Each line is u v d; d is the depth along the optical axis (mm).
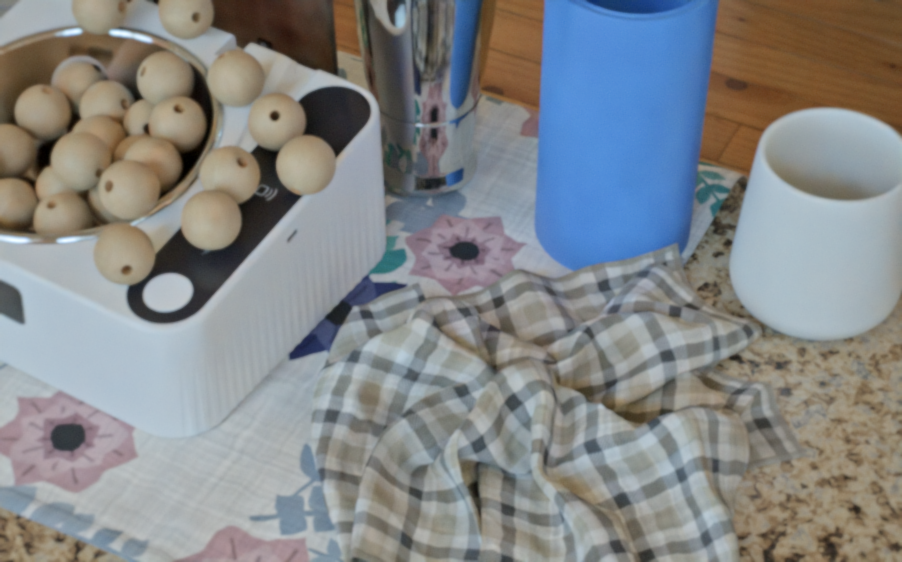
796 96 2827
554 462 1052
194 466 1069
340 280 1152
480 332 1102
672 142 1121
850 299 1116
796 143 1148
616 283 1171
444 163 1212
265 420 1093
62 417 1092
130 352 1052
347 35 2908
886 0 2996
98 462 1069
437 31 1134
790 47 2908
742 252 1137
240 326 1073
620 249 1162
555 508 1044
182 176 1163
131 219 1083
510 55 2881
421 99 1171
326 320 1150
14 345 1105
